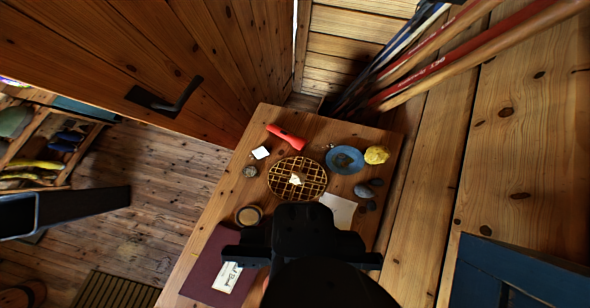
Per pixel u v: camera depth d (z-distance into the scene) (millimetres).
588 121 192
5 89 1004
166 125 398
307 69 1132
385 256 393
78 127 1282
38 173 1192
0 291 1149
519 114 253
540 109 232
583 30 225
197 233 438
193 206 1266
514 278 137
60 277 1165
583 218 169
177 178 1316
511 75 288
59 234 1230
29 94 994
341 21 733
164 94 353
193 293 384
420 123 470
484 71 342
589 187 174
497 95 297
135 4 241
